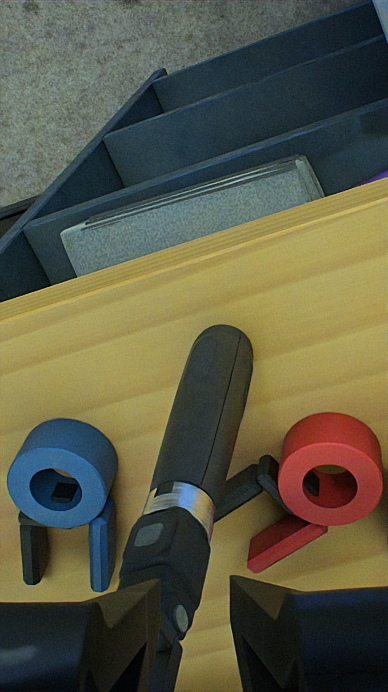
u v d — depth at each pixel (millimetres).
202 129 967
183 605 294
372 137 687
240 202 665
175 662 271
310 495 460
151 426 479
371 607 131
